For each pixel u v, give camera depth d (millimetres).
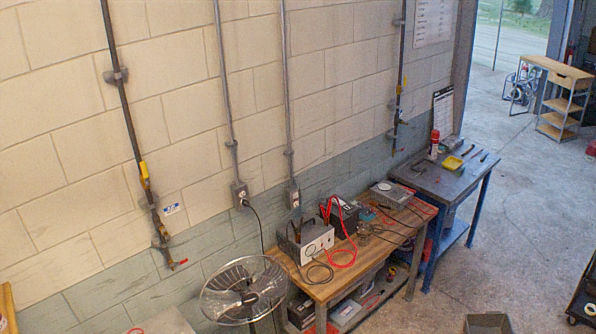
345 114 2019
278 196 1901
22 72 929
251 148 1666
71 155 1129
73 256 1248
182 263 1527
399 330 2452
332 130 1995
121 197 1315
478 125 5248
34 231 1113
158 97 1280
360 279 1955
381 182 2405
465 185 2369
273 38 1521
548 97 5342
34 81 964
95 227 1278
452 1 2342
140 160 1263
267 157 1752
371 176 2428
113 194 1288
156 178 1393
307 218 2006
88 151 1168
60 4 934
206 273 1755
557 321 2353
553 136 4797
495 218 3437
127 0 1071
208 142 1500
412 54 2246
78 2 969
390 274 2601
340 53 1820
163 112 1315
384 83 2156
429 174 2497
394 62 2148
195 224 1605
